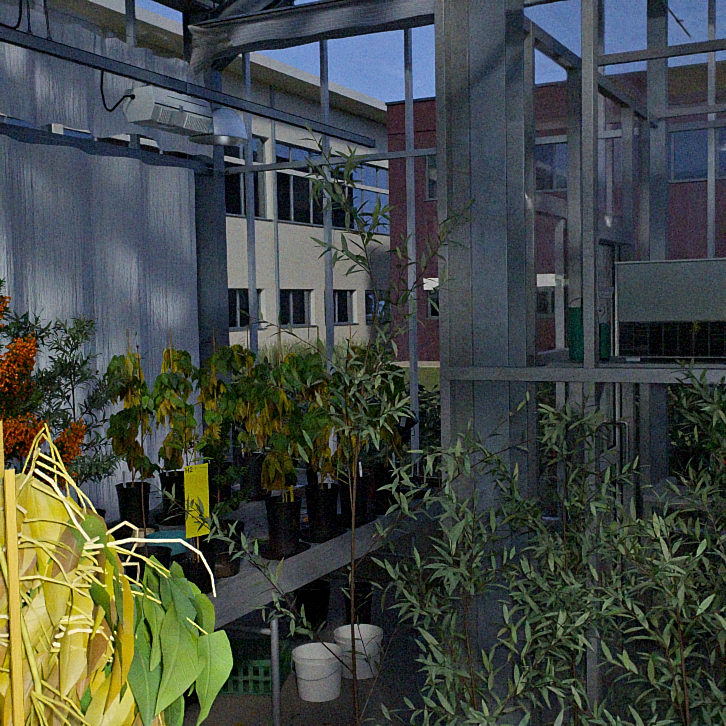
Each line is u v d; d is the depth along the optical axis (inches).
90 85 226.62
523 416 126.36
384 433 202.11
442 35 118.36
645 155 209.37
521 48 123.60
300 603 220.36
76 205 218.04
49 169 213.64
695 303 112.68
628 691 129.51
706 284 112.03
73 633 23.05
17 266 205.39
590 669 115.06
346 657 191.57
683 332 113.77
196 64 258.47
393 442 199.75
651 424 223.32
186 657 22.10
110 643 22.77
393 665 198.43
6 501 21.81
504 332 119.85
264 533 182.15
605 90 179.35
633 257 197.61
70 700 22.59
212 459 154.07
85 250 222.37
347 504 186.29
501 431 120.79
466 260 120.78
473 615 123.22
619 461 200.02
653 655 77.57
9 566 21.91
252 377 216.45
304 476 241.83
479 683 124.11
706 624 95.06
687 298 113.03
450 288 120.65
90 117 228.13
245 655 195.89
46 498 24.29
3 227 200.08
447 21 119.08
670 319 114.00
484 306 120.78
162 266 248.68
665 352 114.83
